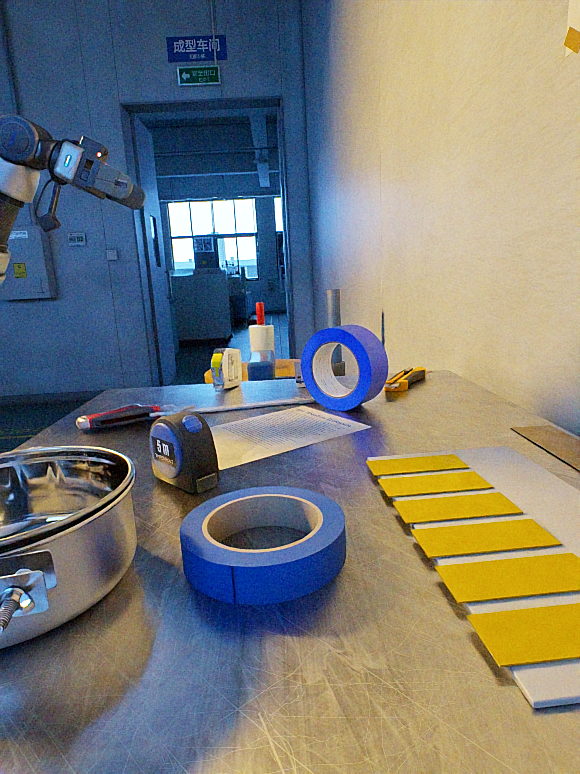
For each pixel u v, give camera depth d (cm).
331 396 69.8
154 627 27.2
